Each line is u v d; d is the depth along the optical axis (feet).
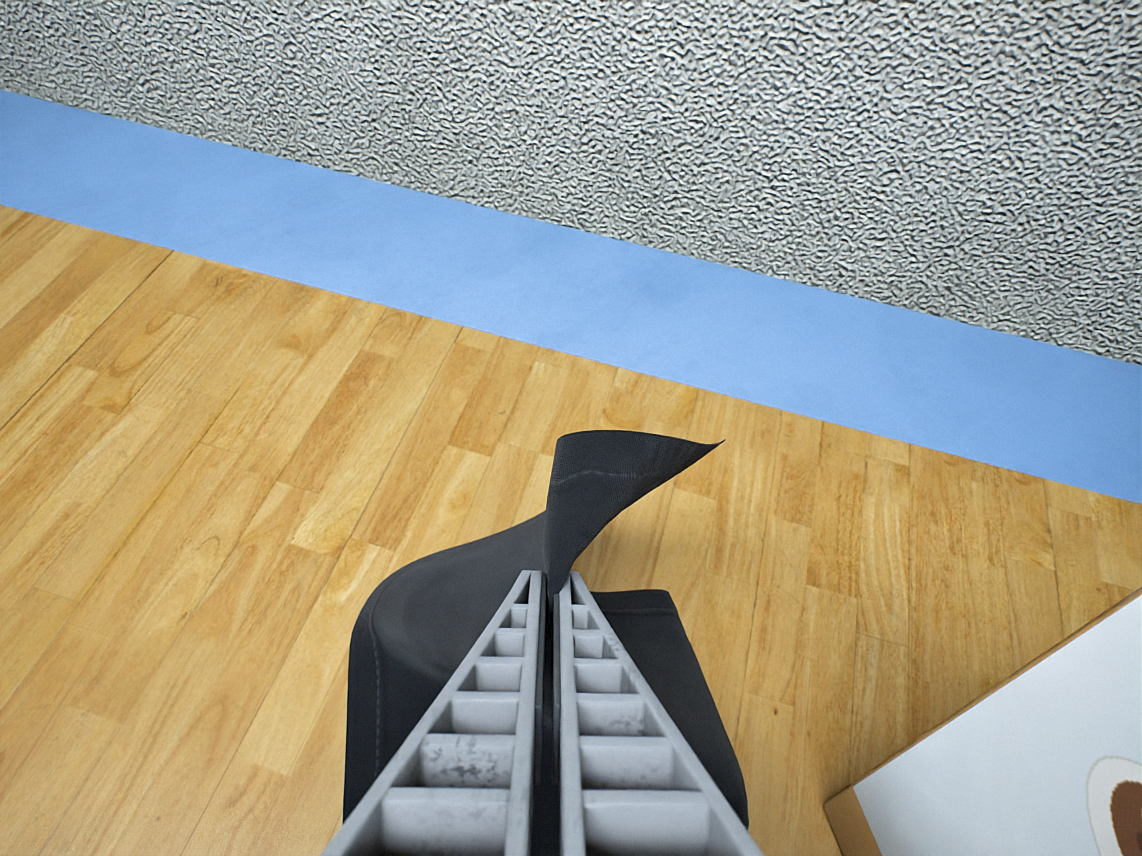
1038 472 0.979
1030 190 1.217
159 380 0.963
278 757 0.705
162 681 0.739
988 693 0.475
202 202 1.188
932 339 1.116
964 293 1.388
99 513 0.844
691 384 1.029
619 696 0.349
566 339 1.063
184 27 1.395
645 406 0.994
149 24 1.410
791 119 1.231
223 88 1.473
